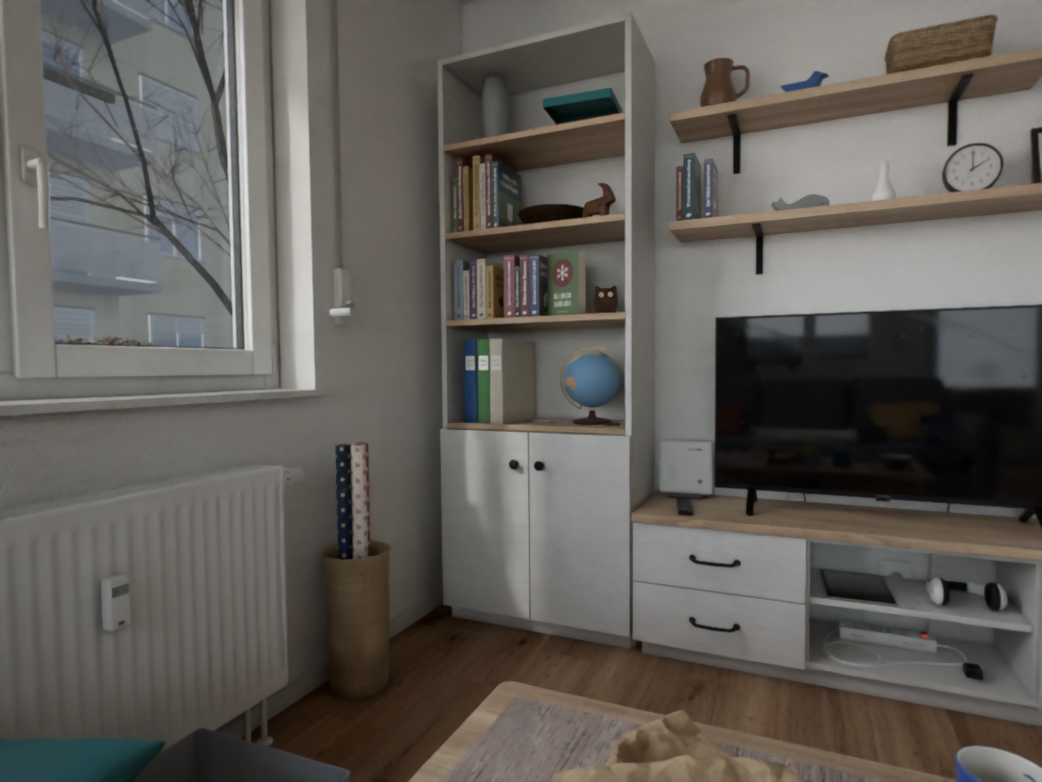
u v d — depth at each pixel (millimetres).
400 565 2179
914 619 1965
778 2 2043
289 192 1789
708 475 2107
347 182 1902
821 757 794
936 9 1867
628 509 1947
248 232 1708
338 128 1843
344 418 1902
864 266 1976
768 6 2056
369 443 2014
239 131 1703
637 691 1754
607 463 1969
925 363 1752
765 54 2066
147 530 1205
